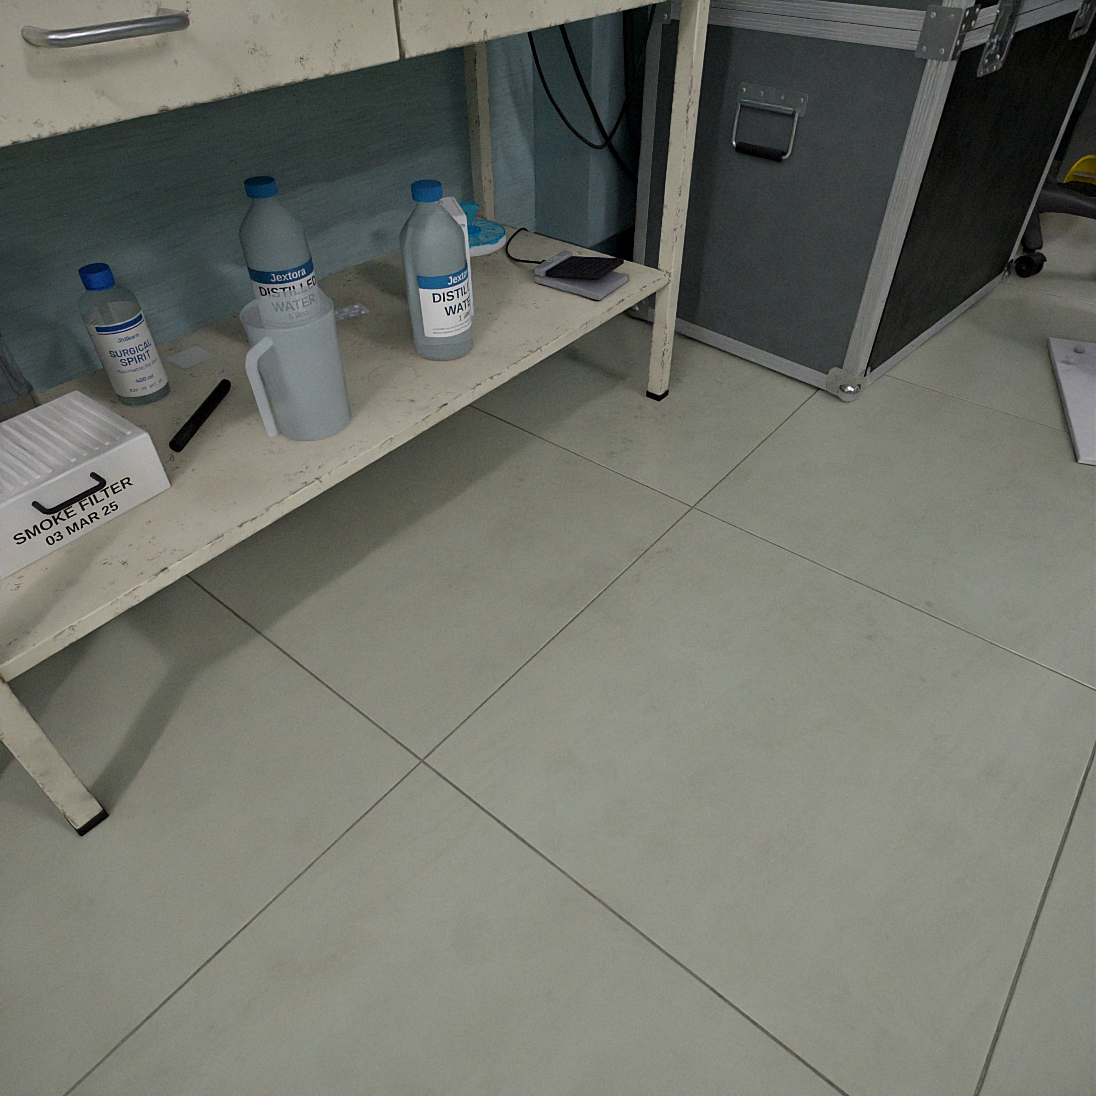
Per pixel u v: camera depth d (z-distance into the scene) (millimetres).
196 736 929
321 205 1297
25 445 815
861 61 1169
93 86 552
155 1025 701
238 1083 667
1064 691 965
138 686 986
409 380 1055
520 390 1516
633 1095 657
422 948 747
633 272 1317
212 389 1043
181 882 797
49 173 979
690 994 714
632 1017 701
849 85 1197
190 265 1168
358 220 1367
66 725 943
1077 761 892
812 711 946
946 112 1169
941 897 778
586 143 1456
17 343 1032
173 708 960
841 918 764
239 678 993
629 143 1633
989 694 963
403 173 1399
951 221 1404
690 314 1623
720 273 1523
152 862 813
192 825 844
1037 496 1253
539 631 1048
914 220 1276
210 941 754
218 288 1218
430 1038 690
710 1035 690
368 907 776
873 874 796
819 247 1356
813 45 1205
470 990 719
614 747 911
